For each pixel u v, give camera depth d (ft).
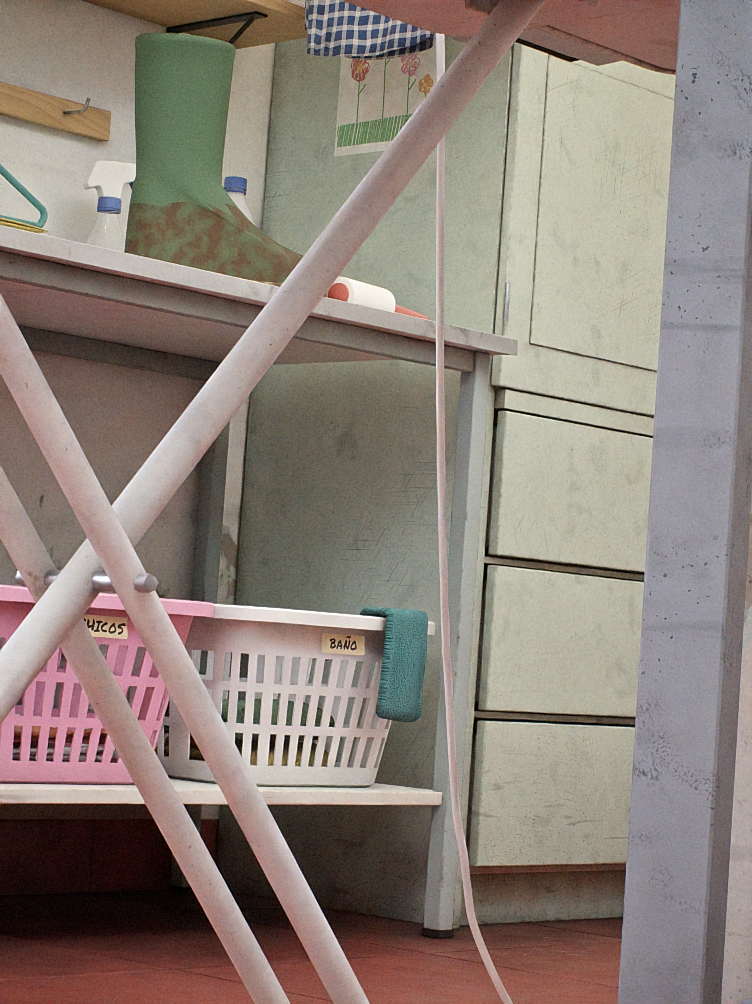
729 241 3.702
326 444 12.452
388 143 12.349
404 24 11.445
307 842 12.285
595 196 12.229
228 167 12.759
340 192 12.550
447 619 5.928
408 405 12.095
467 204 11.955
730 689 3.707
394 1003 8.992
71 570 4.240
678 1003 3.634
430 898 11.232
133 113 12.279
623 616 12.443
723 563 3.664
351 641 10.906
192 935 10.650
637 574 12.657
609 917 12.649
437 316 5.930
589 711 12.246
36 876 11.869
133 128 12.280
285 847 4.434
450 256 11.998
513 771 11.817
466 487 11.313
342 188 12.543
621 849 12.447
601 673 12.314
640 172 12.499
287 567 12.559
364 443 12.273
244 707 10.987
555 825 12.056
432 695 11.815
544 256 11.940
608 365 12.334
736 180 3.706
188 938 10.532
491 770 11.697
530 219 11.875
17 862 11.783
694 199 3.727
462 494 11.326
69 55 11.974
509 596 11.784
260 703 11.088
